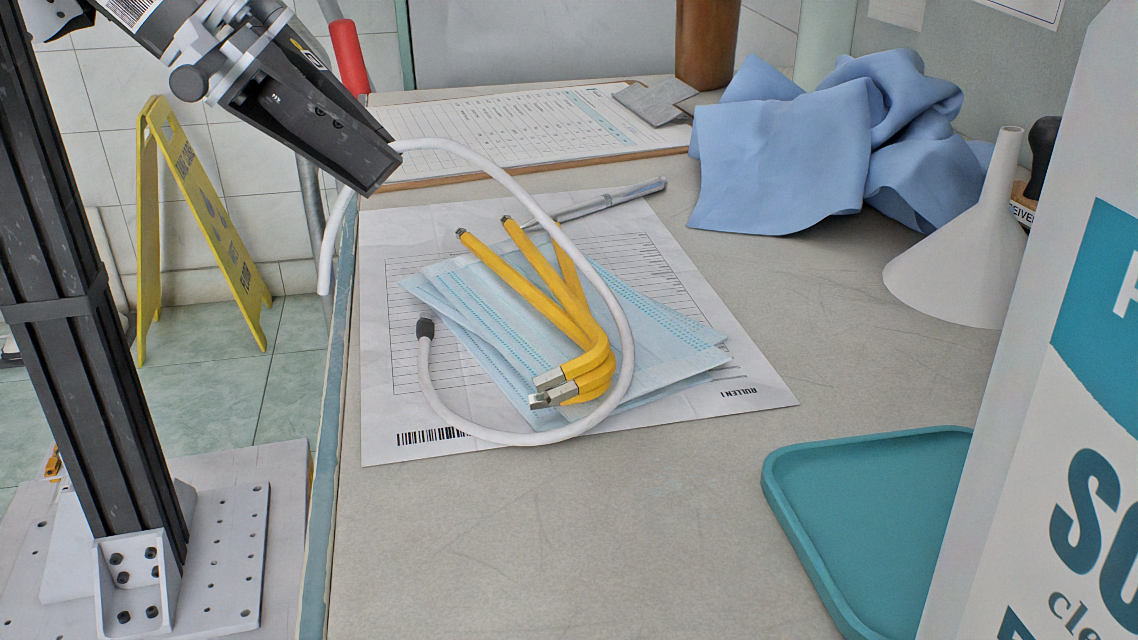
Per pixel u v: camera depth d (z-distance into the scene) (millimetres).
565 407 405
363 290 528
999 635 191
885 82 575
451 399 427
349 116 398
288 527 902
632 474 377
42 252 648
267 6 395
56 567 789
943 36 773
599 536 345
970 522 199
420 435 402
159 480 801
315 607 316
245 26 381
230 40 351
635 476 376
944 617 213
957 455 378
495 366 447
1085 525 161
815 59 789
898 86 568
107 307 720
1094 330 154
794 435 399
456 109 840
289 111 389
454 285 506
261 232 2248
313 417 1860
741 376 440
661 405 419
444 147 419
